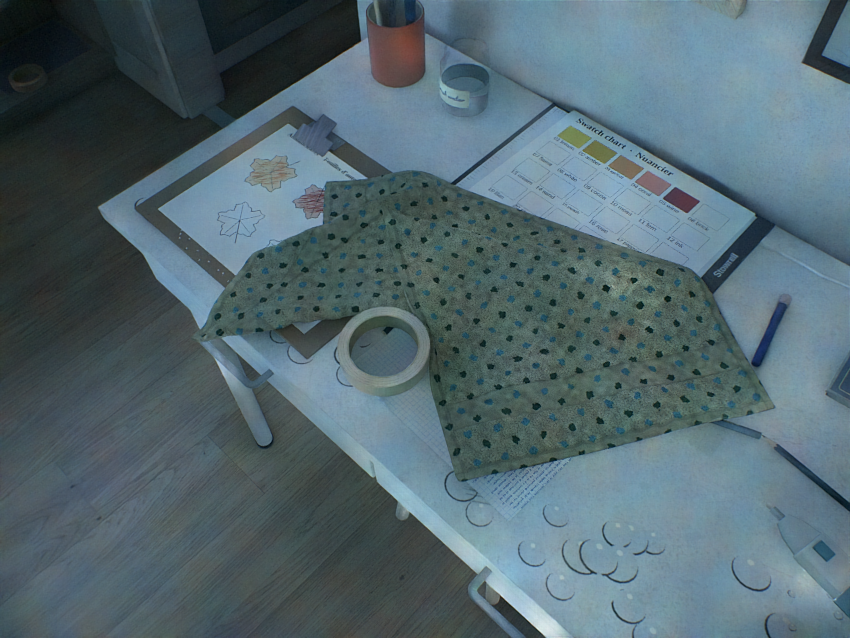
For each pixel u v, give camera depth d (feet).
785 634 2.091
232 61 7.442
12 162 6.753
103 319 5.732
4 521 4.832
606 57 3.103
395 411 2.516
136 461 5.051
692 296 2.692
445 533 2.559
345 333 2.590
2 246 6.181
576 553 2.233
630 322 2.670
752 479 2.352
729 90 2.792
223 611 4.480
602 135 3.230
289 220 3.003
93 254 6.108
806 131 2.677
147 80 7.094
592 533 2.267
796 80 2.583
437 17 3.688
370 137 3.295
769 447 2.413
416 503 2.582
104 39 7.056
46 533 4.780
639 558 2.221
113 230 6.253
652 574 2.193
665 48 2.874
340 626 4.416
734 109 2.829
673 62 2.888
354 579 4.570
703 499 2.319
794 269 2.822
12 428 5.216
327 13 7.948
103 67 7.327
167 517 4.822
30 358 5.545
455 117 3.357
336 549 4.678
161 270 2.974
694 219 2.943
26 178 6.631
